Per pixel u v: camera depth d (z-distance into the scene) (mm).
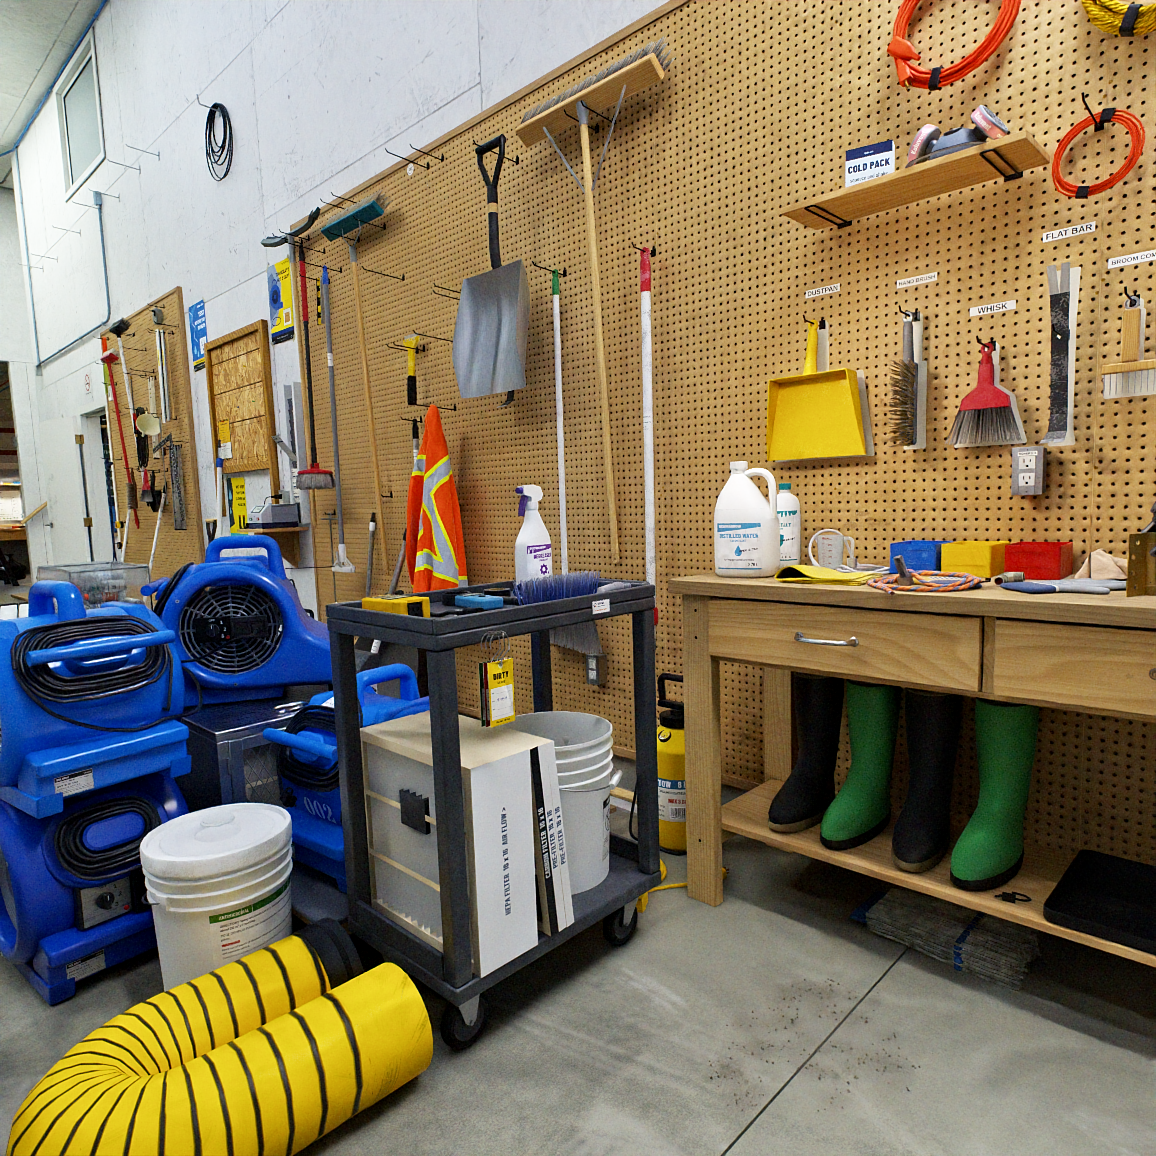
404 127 3399
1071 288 1727
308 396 3897
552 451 2924
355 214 3458
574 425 2831
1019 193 1778
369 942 1651
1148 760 1717
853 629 1654
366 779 1709
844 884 2109
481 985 1478
